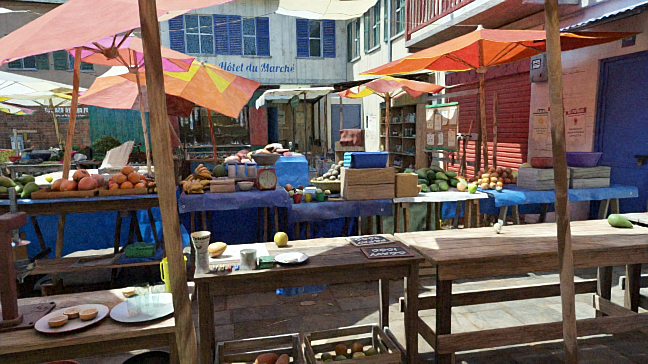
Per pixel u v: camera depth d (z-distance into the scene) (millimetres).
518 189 4135
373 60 12058
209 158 9381
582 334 2288
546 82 5598
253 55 14037
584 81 5021
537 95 5764
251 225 4432
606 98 4817
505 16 5848
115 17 2796
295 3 3953
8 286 1792
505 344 2190
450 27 6413
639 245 2278
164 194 1094
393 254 2073
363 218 4619
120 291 2203
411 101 9666
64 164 3385
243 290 1890
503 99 6616
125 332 1772
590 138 4966
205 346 1871
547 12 1458
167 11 2774
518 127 6303
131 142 6113
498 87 6710
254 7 13909
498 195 3897
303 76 14523
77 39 2490
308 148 14809
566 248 1574
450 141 6182
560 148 1515
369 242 2292
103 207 3073
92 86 7745
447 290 2105
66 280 3796
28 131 8610
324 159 9206
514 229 2615
